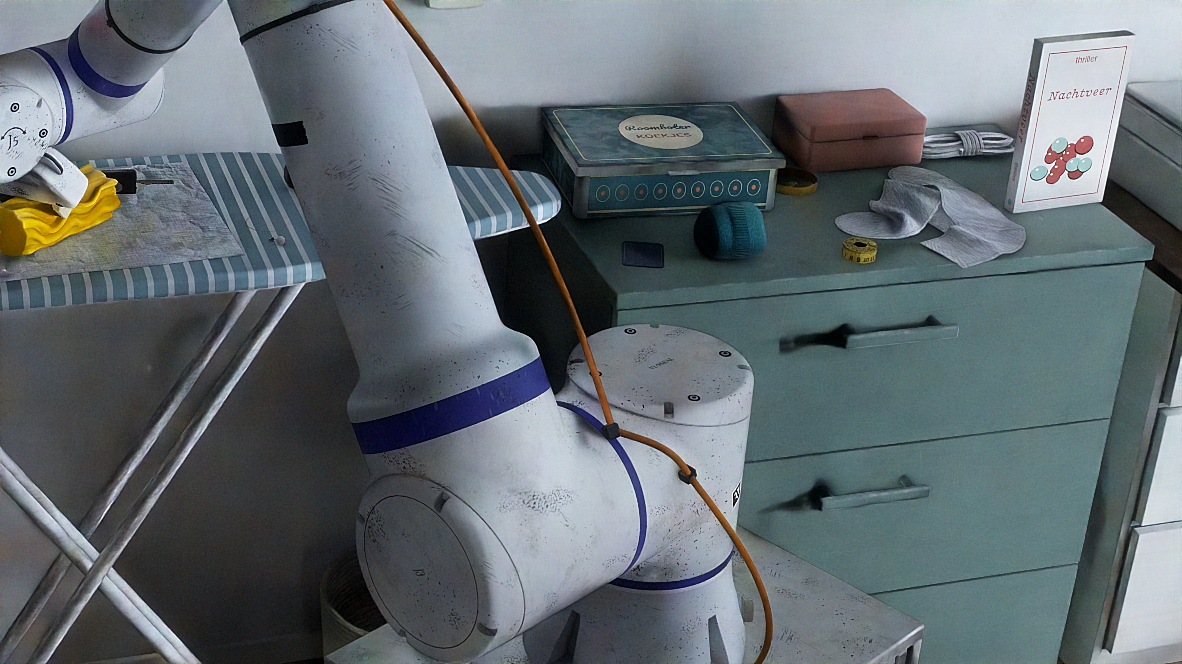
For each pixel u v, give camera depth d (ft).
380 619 9.688
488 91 8.893
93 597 9.419
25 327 8.682
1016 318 8.614
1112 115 8.831
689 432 5.397
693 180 8.491
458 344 5.059
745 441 5.607
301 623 9.879
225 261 7.429
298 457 9.437
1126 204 9.881
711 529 5.599
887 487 8.813
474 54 8.789
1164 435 9.502
